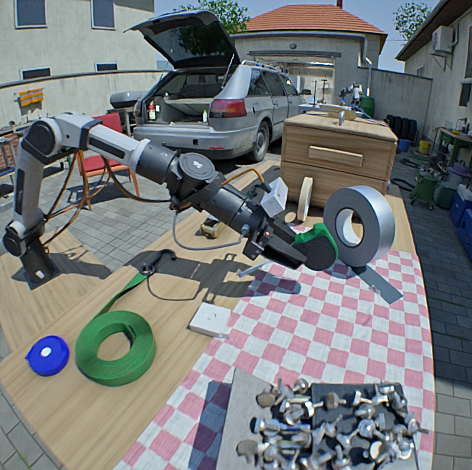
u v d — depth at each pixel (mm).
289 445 213
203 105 3445
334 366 313
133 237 1991
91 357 298
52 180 3334
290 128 644
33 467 561
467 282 1407
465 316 1158
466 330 1071
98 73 5246
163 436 236
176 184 380
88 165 2262
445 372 891
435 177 2307
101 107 5671
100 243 1912
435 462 556
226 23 11373
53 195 2819
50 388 269
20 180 388
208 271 502
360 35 5323
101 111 5711
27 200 415
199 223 665
